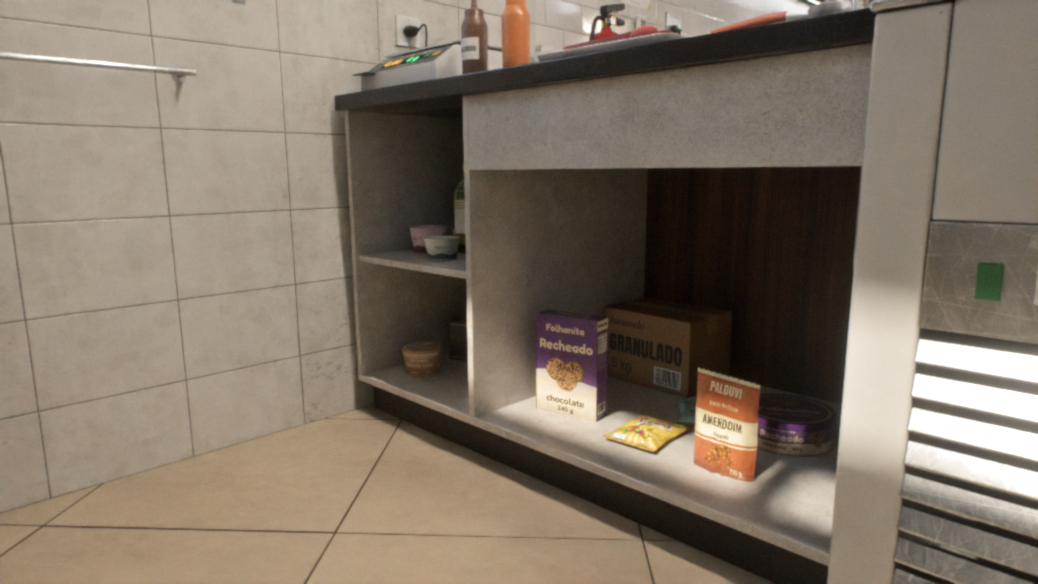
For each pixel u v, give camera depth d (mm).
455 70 1586
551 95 1274
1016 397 697
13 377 1375
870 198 762
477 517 1355
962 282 709
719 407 1264
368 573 1169
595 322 1501
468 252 1509
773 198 1701
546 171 1648
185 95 1541
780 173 1679
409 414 1858
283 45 1690
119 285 1493
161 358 1575
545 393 1608
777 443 1358
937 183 715
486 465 1594
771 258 1725
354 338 1944
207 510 1392
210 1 1555
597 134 1209
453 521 1340
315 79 1761
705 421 1284
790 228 1680
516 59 1367
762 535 1080
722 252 1821
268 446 1715
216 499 1439
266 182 1702
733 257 1800
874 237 765
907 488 779
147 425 1571
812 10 962
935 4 695
